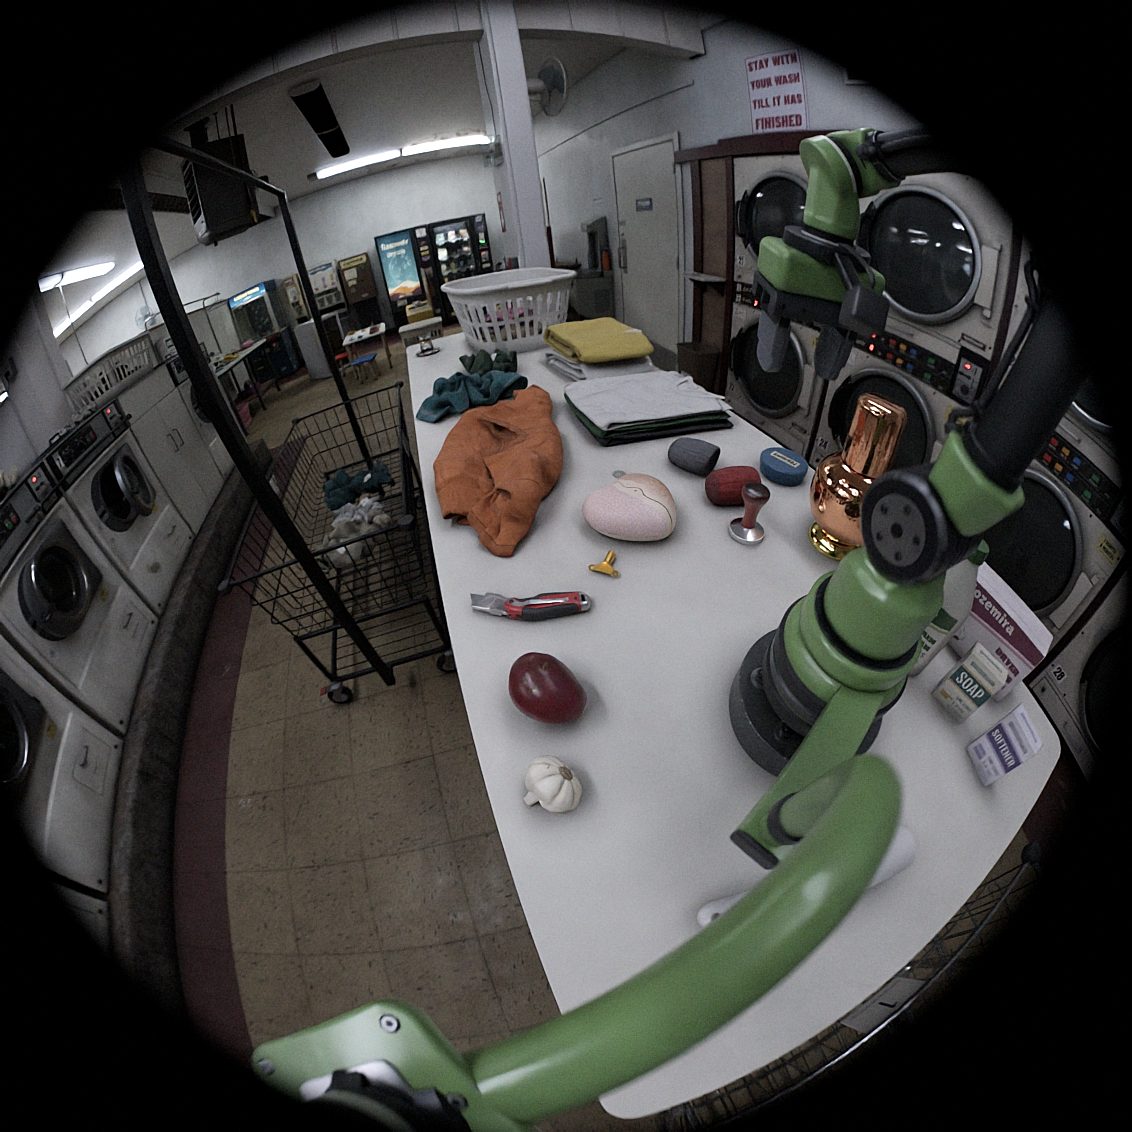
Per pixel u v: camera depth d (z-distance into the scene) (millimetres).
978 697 299
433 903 926
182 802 1109
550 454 734
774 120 1061
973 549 182
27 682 619
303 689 1493
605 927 282
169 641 1443
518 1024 655
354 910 898
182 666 1487
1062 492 656
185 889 851
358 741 1322
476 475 731
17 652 631
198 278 4358
